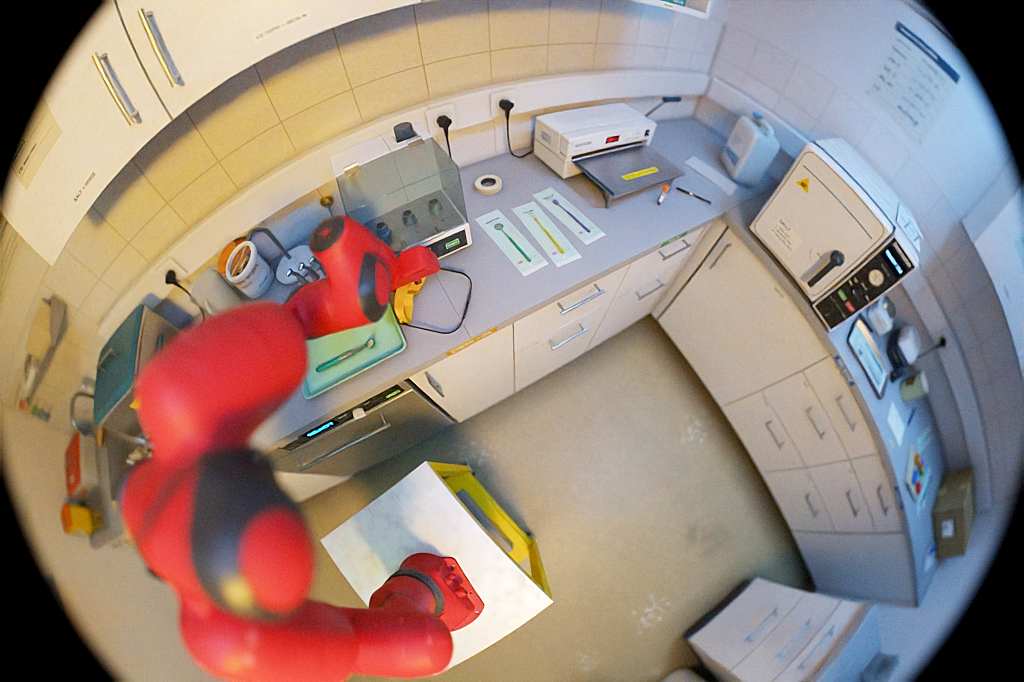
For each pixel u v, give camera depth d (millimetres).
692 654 881
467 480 1174
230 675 60
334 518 1256
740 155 889
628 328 1705
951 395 391
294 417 603
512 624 520
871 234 427
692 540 1195
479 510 1067
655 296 1393
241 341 182
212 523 95
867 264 470
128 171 280
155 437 110
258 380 189
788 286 776
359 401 649
